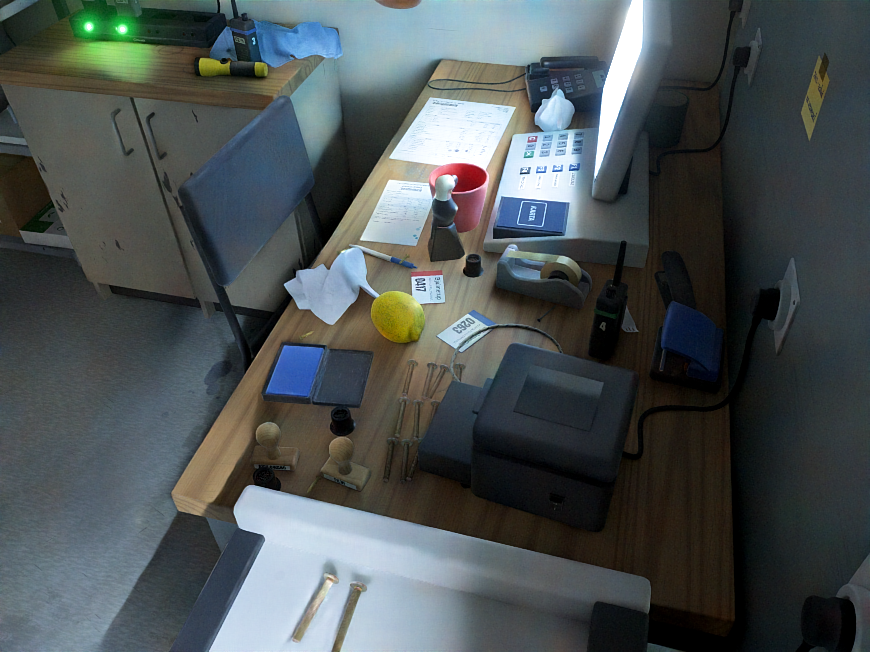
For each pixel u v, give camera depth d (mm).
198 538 1740
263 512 675
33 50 1895
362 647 620
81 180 2028
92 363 2182
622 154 1136
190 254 2112
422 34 1926
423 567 647
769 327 882
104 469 1894
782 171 1010
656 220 1371
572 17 1799
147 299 2393
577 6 1779
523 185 1407
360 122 2151
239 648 622
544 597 623
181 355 2197
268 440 927
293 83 1749
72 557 1710
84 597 1636
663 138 1548
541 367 904
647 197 1331
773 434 839
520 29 1851
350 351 1125
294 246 1986
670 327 1055
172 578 1665
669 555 868
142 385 2111
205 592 649
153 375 2139
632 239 1237
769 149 1123
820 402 692
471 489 927
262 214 1544
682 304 1131
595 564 862
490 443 843
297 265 2031
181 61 1817
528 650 615
